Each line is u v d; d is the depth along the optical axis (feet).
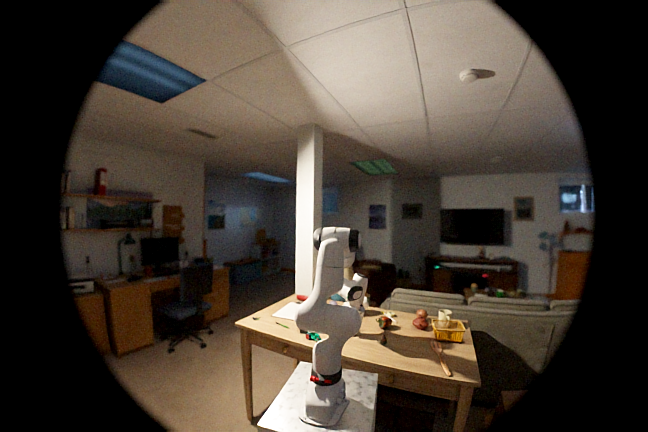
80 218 7.017
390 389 6.006
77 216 6.912
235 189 17.734
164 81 4.540
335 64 4.248
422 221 15.879
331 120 6.840
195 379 6.083
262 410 5.165
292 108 6.090
